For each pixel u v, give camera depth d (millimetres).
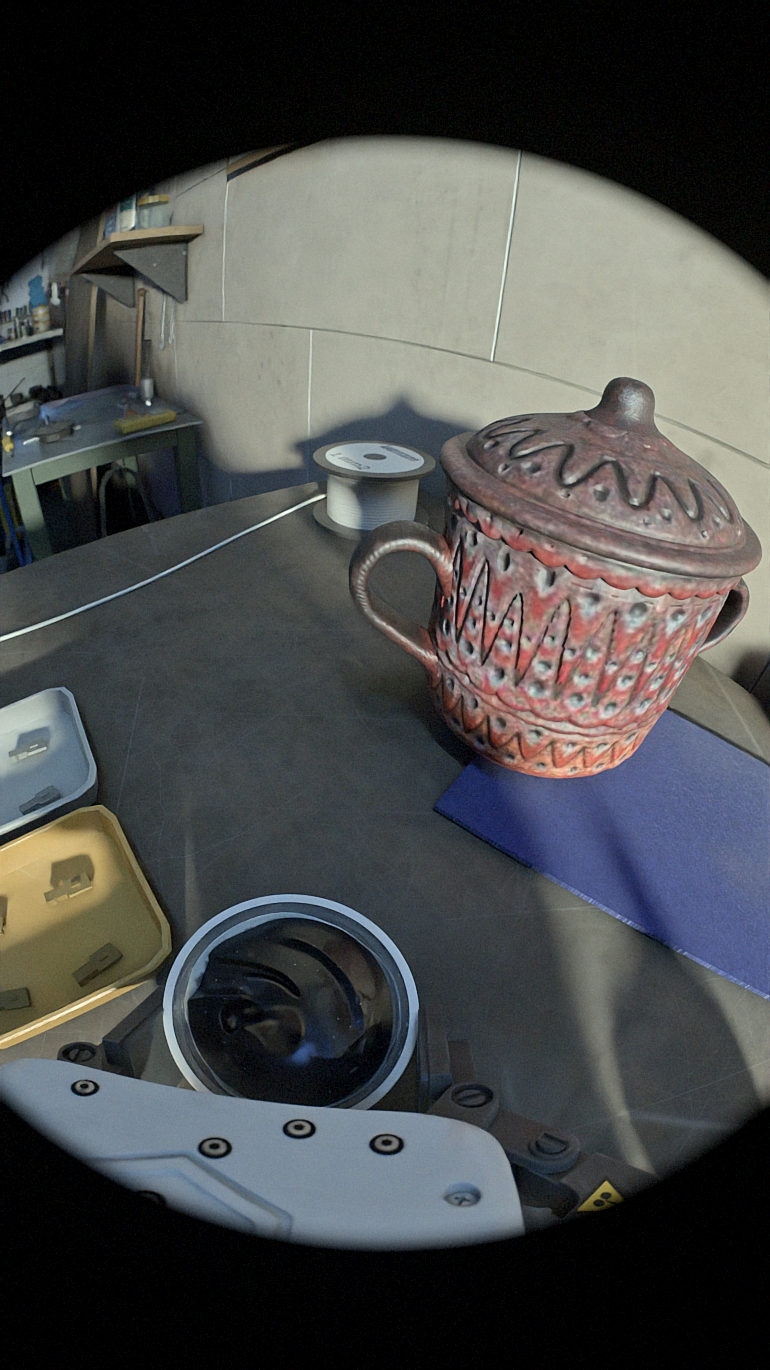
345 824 214
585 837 210
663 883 194
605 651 164
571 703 183
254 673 278
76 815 183
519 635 175
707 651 334
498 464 157
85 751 206
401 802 225
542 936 182
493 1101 87
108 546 376
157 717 249
